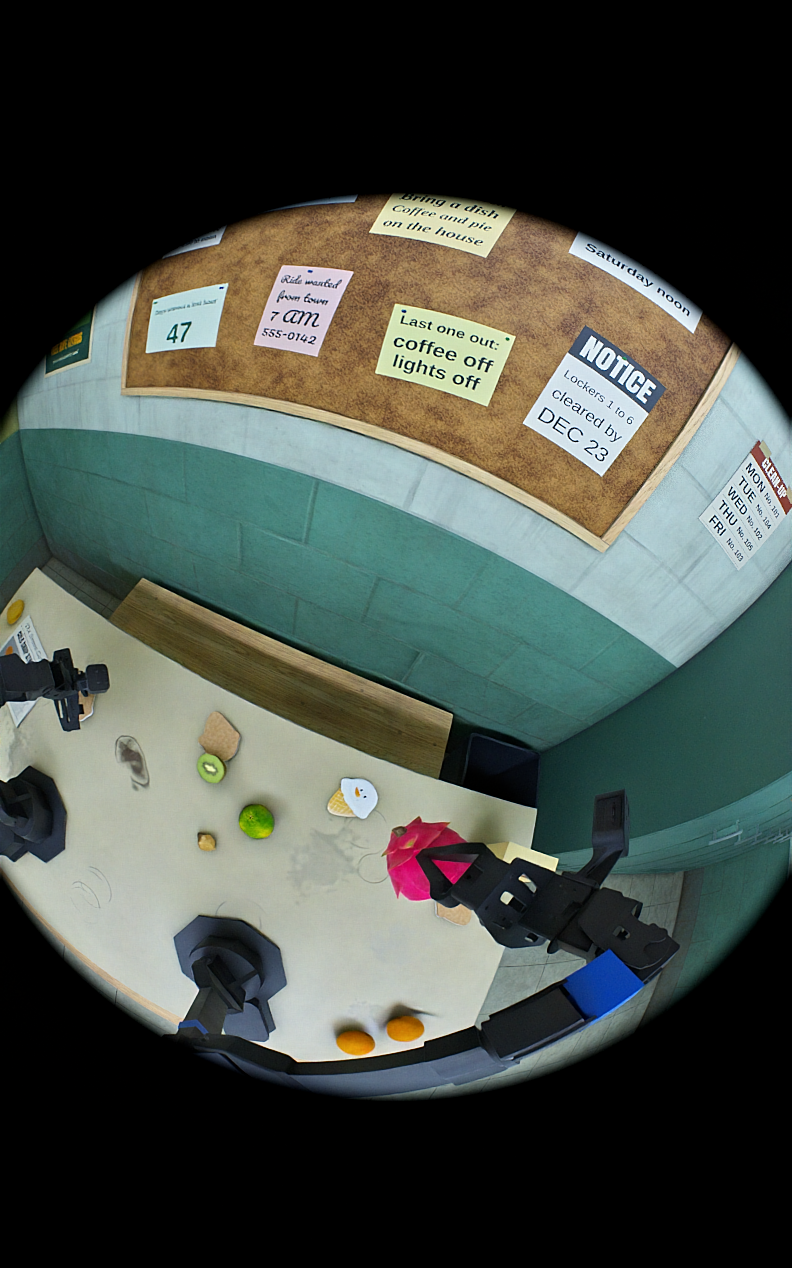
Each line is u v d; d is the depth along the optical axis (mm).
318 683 1058
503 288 274
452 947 487
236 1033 218
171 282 247
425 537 733
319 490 705
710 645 644
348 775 647
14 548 942
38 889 226
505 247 196
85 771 448
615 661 828
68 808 386
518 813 697
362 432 557
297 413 546
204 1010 149
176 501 817
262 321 383
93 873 341
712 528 450
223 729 602
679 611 634
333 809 592
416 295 322
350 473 656
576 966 994
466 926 521
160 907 372
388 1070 66
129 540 1012
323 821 582
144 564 1102
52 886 258
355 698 1069
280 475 694
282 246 228
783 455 214
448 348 396
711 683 605
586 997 76
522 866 166
